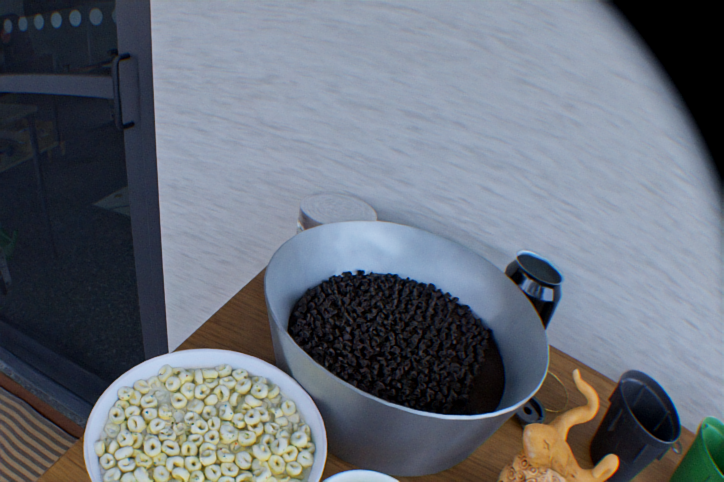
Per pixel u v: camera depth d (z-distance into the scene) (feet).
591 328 1.503
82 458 1.309
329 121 1.727
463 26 1.165
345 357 1.318
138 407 1.222
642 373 1.128
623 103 0.944
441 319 1.443
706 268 0.997
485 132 1.376
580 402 1.412
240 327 1.664
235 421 1.166
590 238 1.324
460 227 1.668
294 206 2.080
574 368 1.529
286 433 1.141
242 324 1.674
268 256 2.339
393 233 1.537
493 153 1.405
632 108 0.929
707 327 1.089
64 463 1.297
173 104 2.083
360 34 1.411
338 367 1.273
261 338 1.626
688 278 1.080
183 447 1.111
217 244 2.482
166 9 1.748
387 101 1.533
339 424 1.168
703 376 1.181
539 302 1.274
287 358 1.203
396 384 1.228
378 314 1.430
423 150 1.573
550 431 0.892
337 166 1.836
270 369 1.254
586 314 1.491
